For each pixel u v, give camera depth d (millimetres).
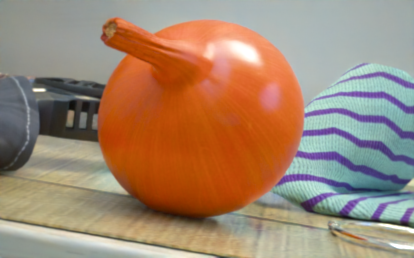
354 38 1045
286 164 424
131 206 434
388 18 1042
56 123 506
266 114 410
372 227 472
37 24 1065
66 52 1064
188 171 407
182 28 430
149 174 412
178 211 422
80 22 1062
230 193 413
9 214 373
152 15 1057
